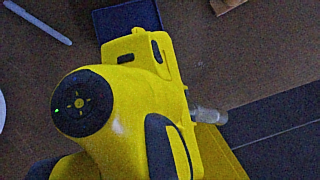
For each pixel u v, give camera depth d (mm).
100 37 1334
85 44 1345
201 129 1410
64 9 1346
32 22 1336
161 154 790
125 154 777
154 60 905
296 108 2295
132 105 789
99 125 762
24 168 1339
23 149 1340
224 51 1346
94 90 769
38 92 1343
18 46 1344
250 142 2294
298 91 2297
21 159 1340
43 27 1334
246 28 1347
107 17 1334
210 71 1345
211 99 1344
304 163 2291
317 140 2293
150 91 836
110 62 925
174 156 803
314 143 2293
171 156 793
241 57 1346
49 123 1341
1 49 1344
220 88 1344
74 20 1346
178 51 1346
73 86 780
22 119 1341
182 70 1345
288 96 2296
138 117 795
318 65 1346
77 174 810
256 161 2291
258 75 1345
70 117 774
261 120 2294
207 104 1344
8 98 1342
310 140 2293
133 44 921
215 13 1332
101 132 764
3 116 1312
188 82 1344
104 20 1334
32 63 1344
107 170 783
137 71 877
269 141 2293
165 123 812
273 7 1348
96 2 1347
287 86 1345
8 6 1335
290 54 1347
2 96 1315
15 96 1342
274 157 2291
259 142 2292
